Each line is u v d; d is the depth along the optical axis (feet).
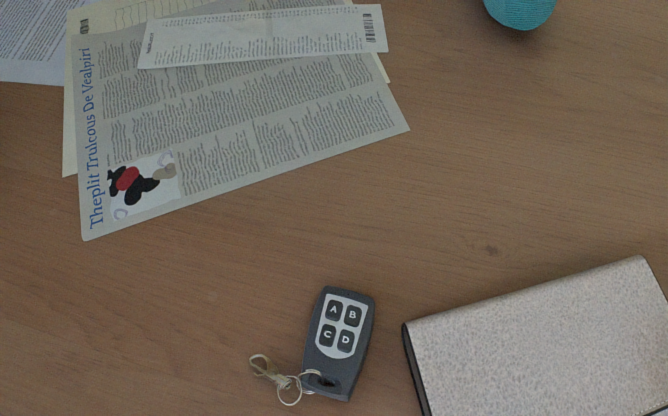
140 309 1.319
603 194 1.479
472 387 1.137
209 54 1.792
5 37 1.899
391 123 1.622
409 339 1.198
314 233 1.427
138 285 1.354
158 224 1.449
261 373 1.234
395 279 1.354
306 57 1.777
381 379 1.222
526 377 1.145
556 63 1.760
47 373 1.232
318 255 1.393
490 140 1.586
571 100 1.670
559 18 1.885
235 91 1.701
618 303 1.229
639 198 1.471
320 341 1.222
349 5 1.915
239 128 1.619
